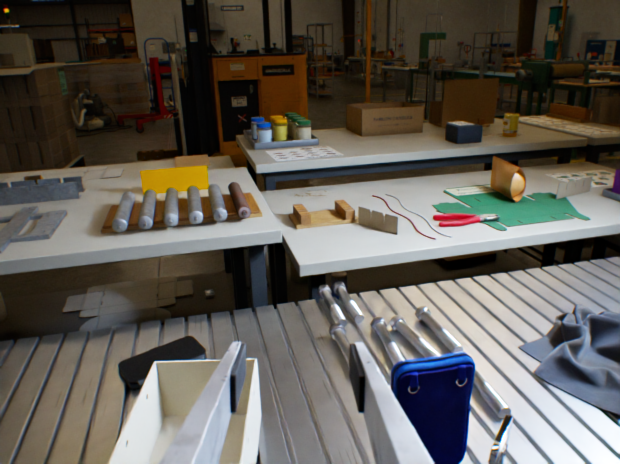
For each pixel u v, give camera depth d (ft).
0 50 28.282
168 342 3.267
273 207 5.542
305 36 79.865
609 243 7.360
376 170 6.692
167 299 7.650
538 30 58.464
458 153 6.745
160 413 2.512
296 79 17.510
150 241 3.761
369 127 7.714
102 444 2.426
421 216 5.100
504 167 5.585
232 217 4.175
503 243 4.523
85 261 3.635
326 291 3.712
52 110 16.672
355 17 80.916
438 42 65.074
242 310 3.641
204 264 10.521
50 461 2.332
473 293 3.792
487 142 7.070
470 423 2.499
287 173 6.398
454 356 2.056
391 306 3.651
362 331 3.334
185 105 17.895
